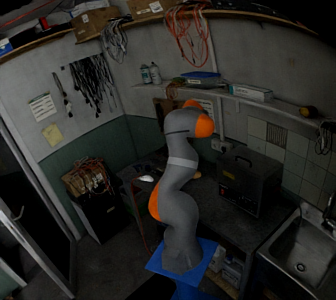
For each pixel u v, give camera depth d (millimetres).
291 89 730
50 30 798
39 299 2553
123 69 1462
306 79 598
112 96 1812
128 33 1016
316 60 429
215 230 1401
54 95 1488
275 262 1173
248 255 1343
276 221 1321
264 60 678
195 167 953
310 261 1358
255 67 765
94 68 1450
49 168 2000
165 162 1742
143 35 980
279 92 807
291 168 1170
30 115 1501
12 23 515
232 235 1340
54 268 2075
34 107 1464
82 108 1746
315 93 632
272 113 967
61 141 1879
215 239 2396
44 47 1033
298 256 1397
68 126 1807
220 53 821
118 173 1916
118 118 2044
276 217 1336
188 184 1643
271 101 834
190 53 951
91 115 1856
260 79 819
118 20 724
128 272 2438
